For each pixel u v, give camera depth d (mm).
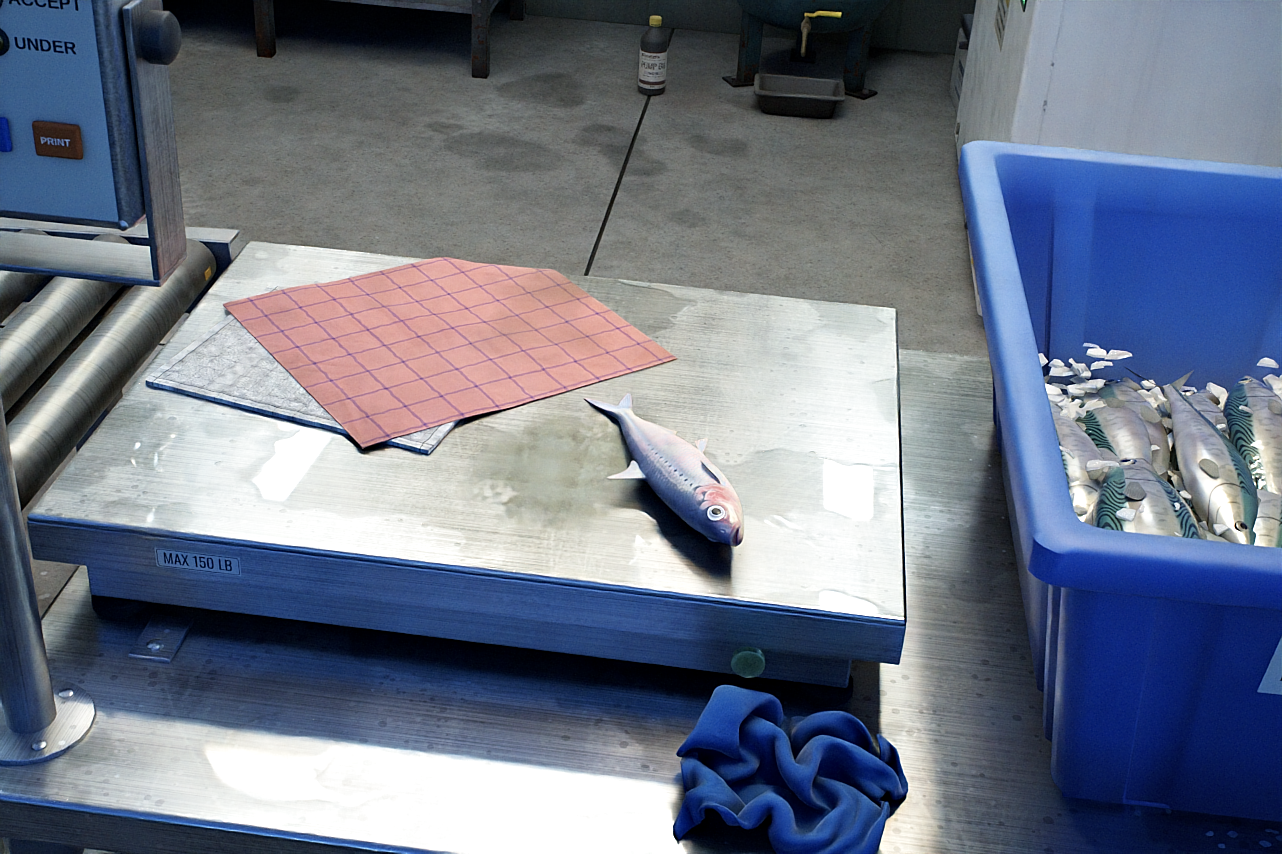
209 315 1348
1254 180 1355
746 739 1029
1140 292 1399
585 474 1170
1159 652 942
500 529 1106
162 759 1023
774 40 5177
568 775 1031
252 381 1251
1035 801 1035
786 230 3895
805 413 1265
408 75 4692
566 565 1074
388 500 1128
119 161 794
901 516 1148
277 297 1372
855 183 4177
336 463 1165
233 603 1126
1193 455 1252
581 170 4147
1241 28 3059
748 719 1033
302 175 4014
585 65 4859
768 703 1046
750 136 4426
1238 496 1206
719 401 1273
